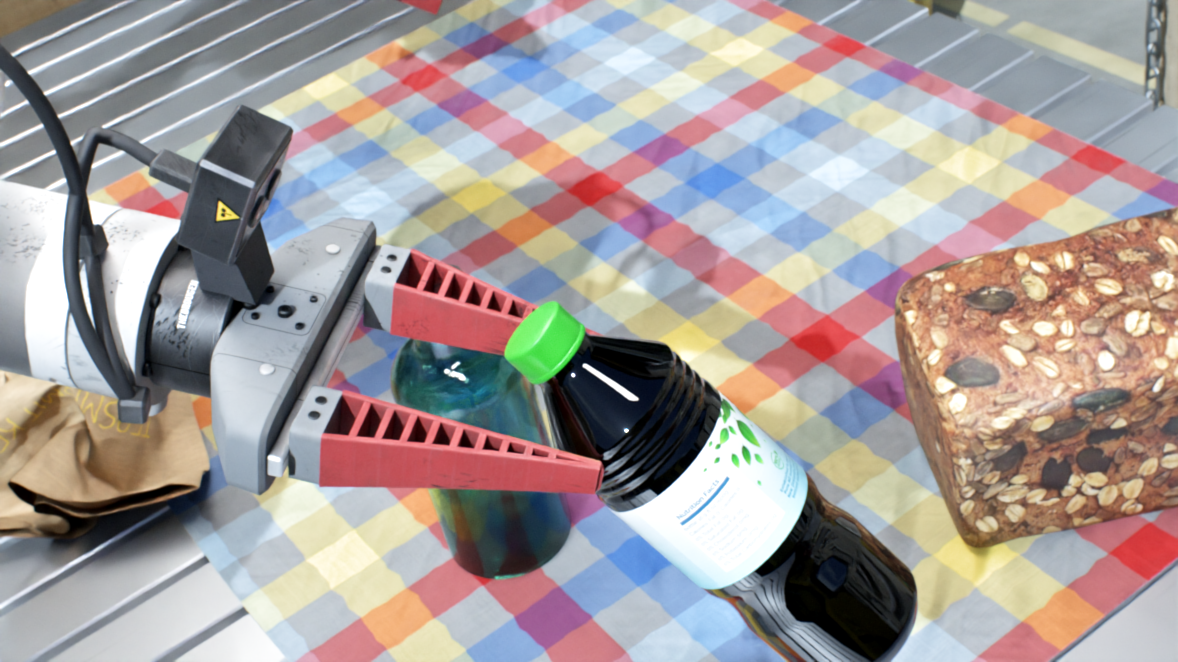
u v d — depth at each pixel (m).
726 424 0.623
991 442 0.813
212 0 1.604
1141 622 0.816
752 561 0.627
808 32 1.328
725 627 0.865
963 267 0.877
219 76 1.475
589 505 0.956
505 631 0.894
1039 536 0.871
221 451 0.603
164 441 1.061
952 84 1.227
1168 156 1.107
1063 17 2.962
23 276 0.617
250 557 0.979
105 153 1.406
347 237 0.673
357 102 1.386
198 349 0.622
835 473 0.937
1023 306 0.835
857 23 1.325
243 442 0.586
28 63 1.576
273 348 0.614
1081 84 1.200
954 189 1.125
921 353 0.850
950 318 0.845
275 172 0.604
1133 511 0.857
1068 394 0.806
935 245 1.081
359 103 1.384
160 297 0.622
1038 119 1.171
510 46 1.409
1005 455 0.818
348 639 0.912
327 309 0.637
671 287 1.102
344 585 0.945
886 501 0.912
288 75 1.451
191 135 1.400
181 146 1.389
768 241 1.120
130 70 1.520
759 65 1.303
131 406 0.620
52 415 1.032
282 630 0.927
